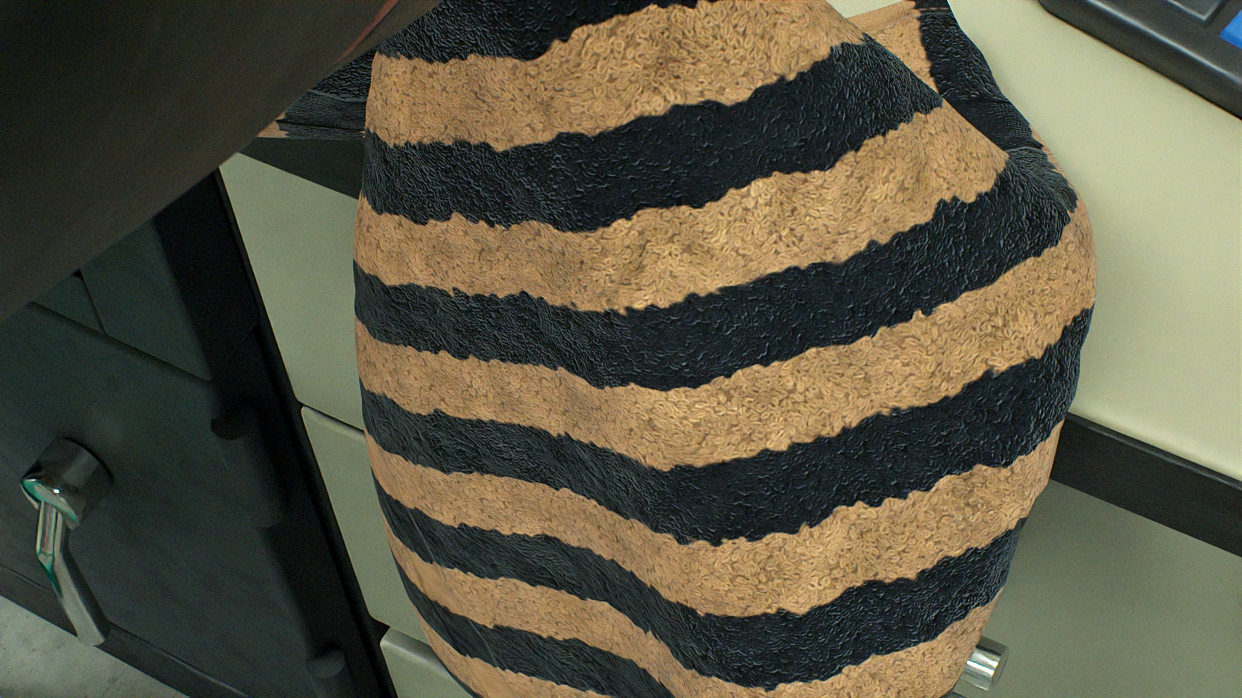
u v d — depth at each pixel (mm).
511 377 523
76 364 1075
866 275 479
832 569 509
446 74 459
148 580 1247
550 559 576
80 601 1192
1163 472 514
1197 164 554
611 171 457
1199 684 599
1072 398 513
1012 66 578
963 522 511
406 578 663
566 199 463
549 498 553
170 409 1055
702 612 519
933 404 497
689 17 446
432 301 521
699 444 492
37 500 1152
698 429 490
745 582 509
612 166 457
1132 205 548
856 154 467
